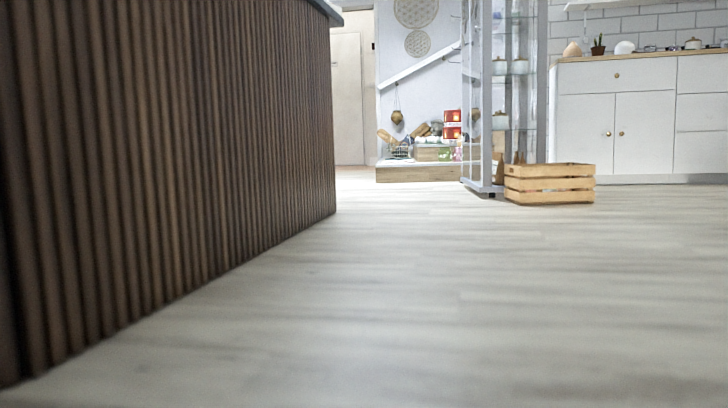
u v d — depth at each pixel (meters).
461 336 0.922
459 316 1.027
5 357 0.760
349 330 0.969
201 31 1.297
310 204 2.182
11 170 0.757
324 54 2.407
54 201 0.839
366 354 0.857
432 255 1.576
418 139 5.566
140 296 1.063
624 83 3.406
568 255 1.519
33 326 0.793
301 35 2.071
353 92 7.569
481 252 1.596
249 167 1.575
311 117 2.196
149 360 0.861
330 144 2.499
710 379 0.733
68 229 0.864
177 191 1.192
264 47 1.696
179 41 1.198
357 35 7.447
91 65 0.927
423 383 0.749
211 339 0.946
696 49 3.436
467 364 0.807
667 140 3.396
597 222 2.073
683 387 0.713
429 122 6.047
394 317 1.033
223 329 0.996
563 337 0.903
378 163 4.606
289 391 0.738
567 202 2.641
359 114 7.593
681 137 3.376
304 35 2.109
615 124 3.450
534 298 1.126
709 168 3.365
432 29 5.902
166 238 1.142
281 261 1.560
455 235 1.891
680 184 3.468
